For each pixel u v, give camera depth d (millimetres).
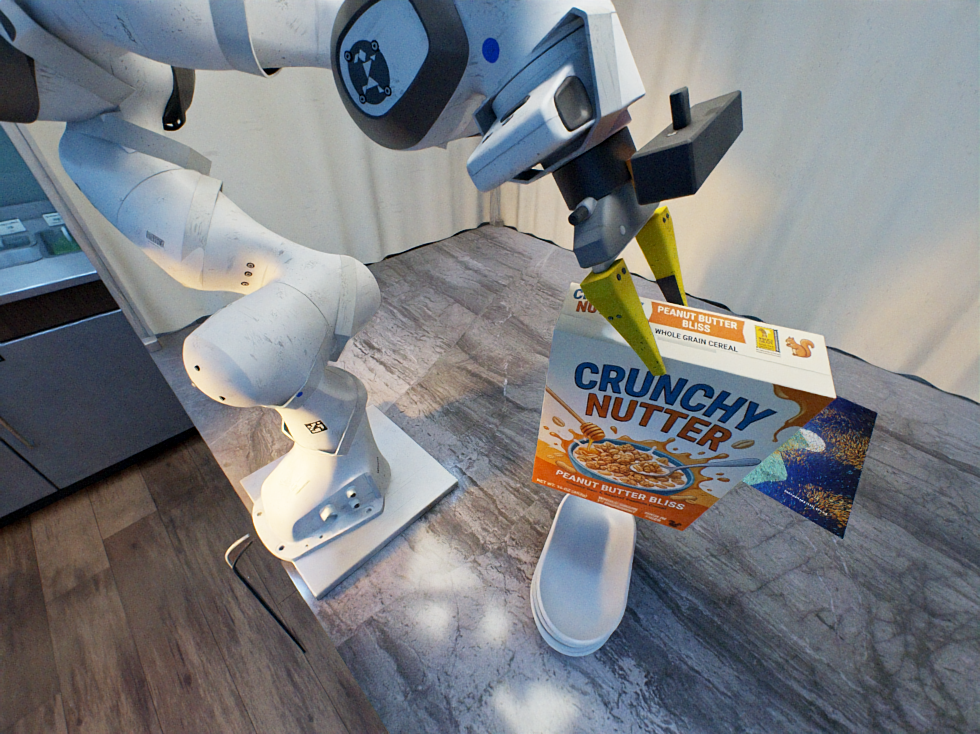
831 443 839
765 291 1173
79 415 1489
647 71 1129
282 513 588
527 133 201
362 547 620
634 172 208
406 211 1431
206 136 943
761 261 1127
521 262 1462
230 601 1375
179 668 1227
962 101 779
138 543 1516
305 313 452
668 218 323
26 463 1442
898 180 879
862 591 611
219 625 1319
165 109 459
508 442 812
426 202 1477
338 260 520
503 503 705
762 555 649
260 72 349
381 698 493
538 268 1429
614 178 256
